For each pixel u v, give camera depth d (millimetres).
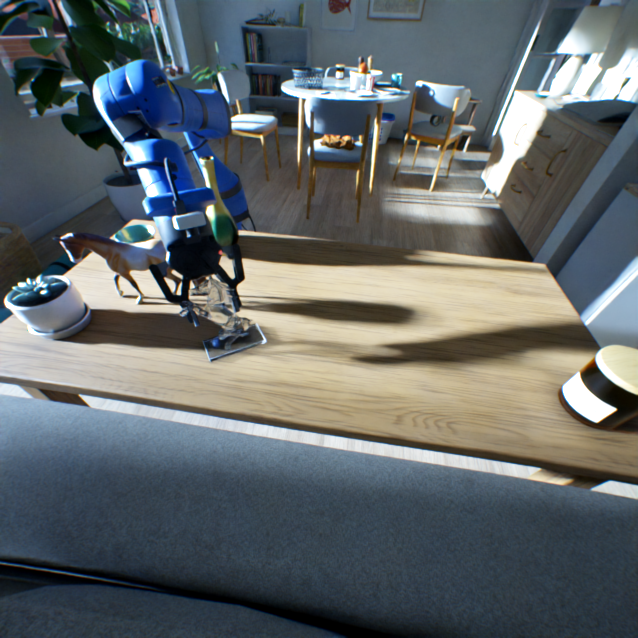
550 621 277
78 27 1605
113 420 395
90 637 233
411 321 598
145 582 325
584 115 1710
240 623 263
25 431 379
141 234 761
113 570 309
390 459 379
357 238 2311
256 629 260
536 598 286
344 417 451
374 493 343
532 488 355
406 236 2360
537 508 338
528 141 2123
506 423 452
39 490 335
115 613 260
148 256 526
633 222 1146
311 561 298
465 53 3633
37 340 533
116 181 2230
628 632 276
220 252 478
